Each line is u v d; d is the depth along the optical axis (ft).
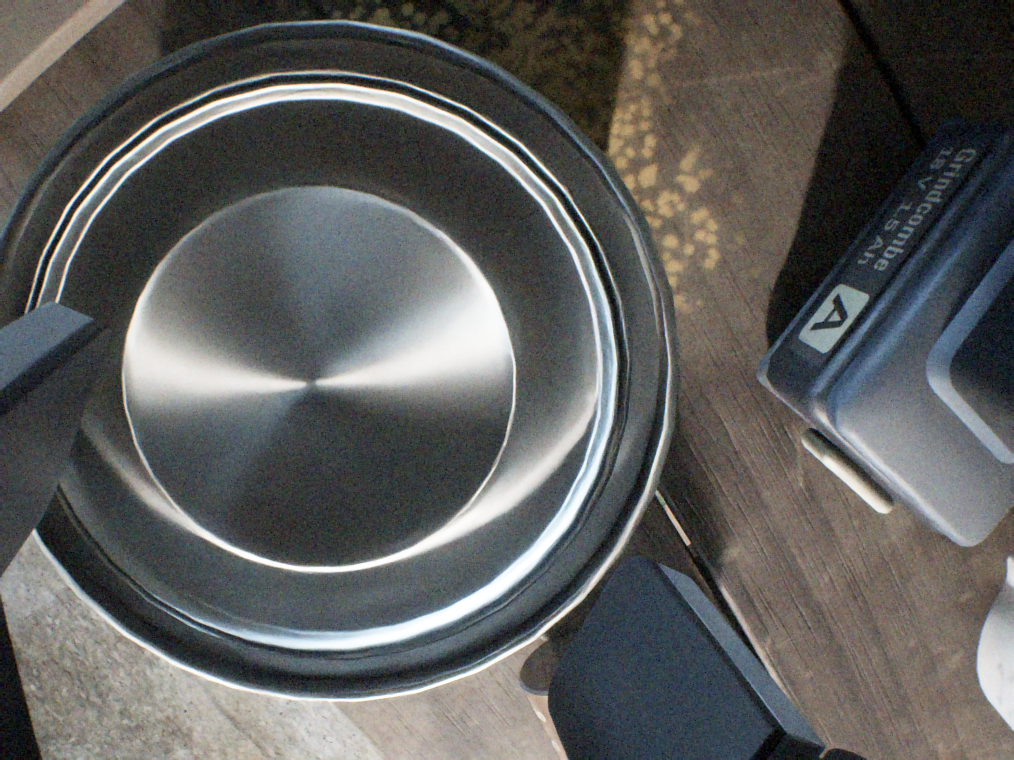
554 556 0.539
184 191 0.454
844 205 0.801
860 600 0.987
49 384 0.206
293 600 0.559
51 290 0.467
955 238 0.651
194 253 0.469
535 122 0.439
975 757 1.103
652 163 0.786
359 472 0.526
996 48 0.723
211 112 0.431
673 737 0.262
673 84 0.754
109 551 0.530
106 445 0.514
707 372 0.873
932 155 0.734
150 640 0.549
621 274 0.474
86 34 0.713
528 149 0.441
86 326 0.249
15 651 4.028
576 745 0.313
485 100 0.434
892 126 0.765
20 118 0.743
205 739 4.249
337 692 0.566
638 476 0.524
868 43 0.741
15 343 0.208
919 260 0.686
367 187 0.455
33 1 0.644
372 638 0.563
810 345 0.773
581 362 0.501
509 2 0.719
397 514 0.537
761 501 0.932
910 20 0.717
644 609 0.308
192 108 0.429
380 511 0.536
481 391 0.507
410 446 0.520
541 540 0.543
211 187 0.454
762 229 0.812
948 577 0.979
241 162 0.449
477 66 0.415
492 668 1.008
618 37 0.735
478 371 0.502
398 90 0.427
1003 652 0.959
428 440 0.519
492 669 1.009
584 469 0.525
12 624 3.965
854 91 0.752
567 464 0.527
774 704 0.241
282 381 0.502
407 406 0.510
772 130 0.771
